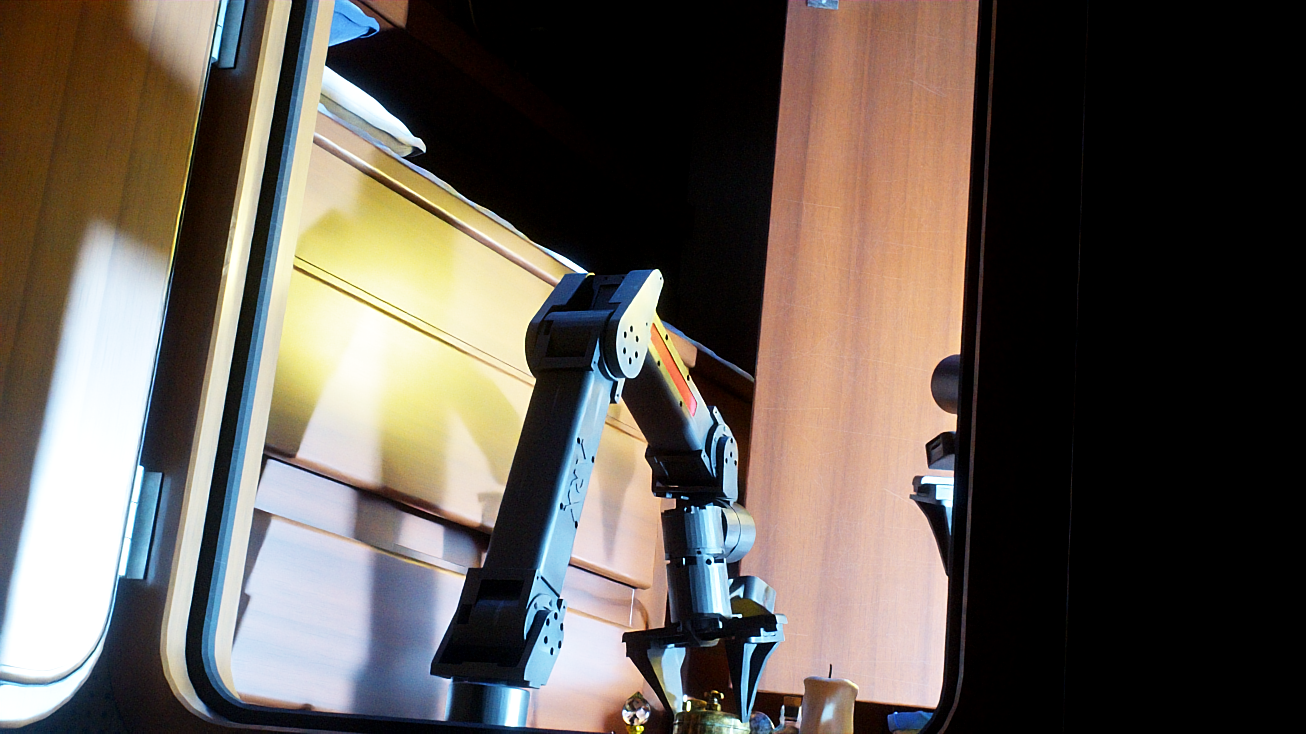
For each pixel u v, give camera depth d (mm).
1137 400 1047
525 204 3246
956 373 1766
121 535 1173
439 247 1748
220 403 1288
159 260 1213
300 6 1380
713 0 3935
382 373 1626
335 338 1570
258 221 1334
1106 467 1041
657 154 3710
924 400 2135
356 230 1636
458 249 1776
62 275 1138
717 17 3919
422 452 1673
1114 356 1059
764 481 2100
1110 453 1043
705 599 1674
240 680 1445
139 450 1194
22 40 1119
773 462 2106
